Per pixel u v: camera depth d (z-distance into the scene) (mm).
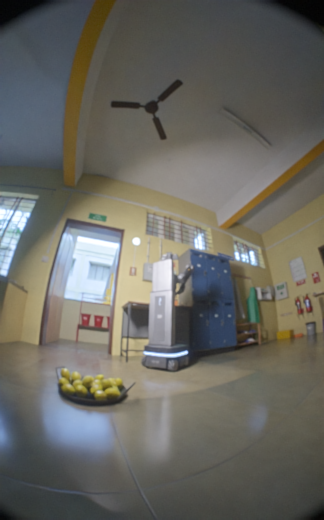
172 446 303
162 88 1458
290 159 1993
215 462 207
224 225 3992
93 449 246
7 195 2214
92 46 510
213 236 3833
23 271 1968
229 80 1174
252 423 363
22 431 200
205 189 3508
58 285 2628
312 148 1489
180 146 2512
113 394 623
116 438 327
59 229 2427
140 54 879
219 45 624
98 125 2022
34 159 2378
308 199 3097
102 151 2565
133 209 3169
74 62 668
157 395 760
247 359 1623
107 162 2830
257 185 2857
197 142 2397
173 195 3763
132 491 115
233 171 2916
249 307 3515
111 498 84
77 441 263
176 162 2869
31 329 1770
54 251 2283
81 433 311
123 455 246
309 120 1271
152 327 1627
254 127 1870
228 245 3960
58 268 2463
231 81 1182
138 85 1398
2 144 1702
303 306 3215
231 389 772
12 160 2185
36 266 2086
